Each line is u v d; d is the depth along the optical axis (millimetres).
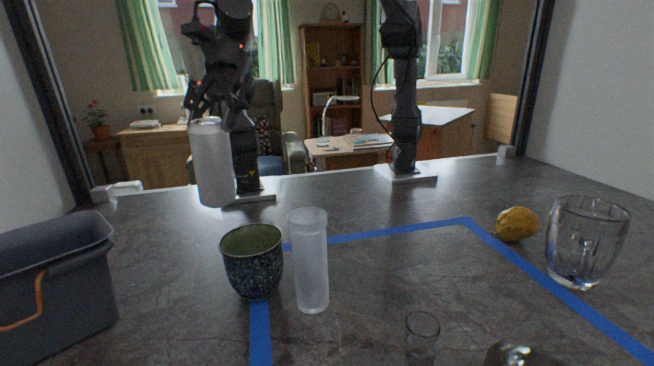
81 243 465
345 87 3113
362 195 830
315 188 886
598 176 862
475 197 795
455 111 2477
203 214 757
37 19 702
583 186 837
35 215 685
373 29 3029
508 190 829
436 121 2129
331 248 603
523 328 413
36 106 725
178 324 440
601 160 849
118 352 400
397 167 939
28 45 700
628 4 749
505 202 763
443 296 473
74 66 2681
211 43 529
